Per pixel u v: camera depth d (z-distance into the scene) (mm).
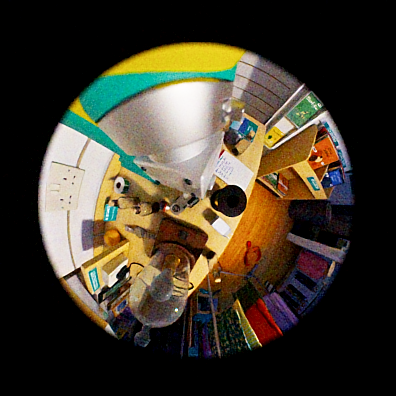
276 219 1124
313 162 312
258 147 237
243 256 1109
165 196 230
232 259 1104
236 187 159
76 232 108
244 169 224
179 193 230
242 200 159
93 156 118
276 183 912
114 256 152
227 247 1101
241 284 1111
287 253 1140
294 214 992
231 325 199
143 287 343
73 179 82
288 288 754
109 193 216
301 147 320
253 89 258
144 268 221
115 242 189
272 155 707
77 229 112
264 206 1116
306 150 277
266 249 1121
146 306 1057
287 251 1140
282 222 1129
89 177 129
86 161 104
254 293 477
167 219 212
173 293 229
